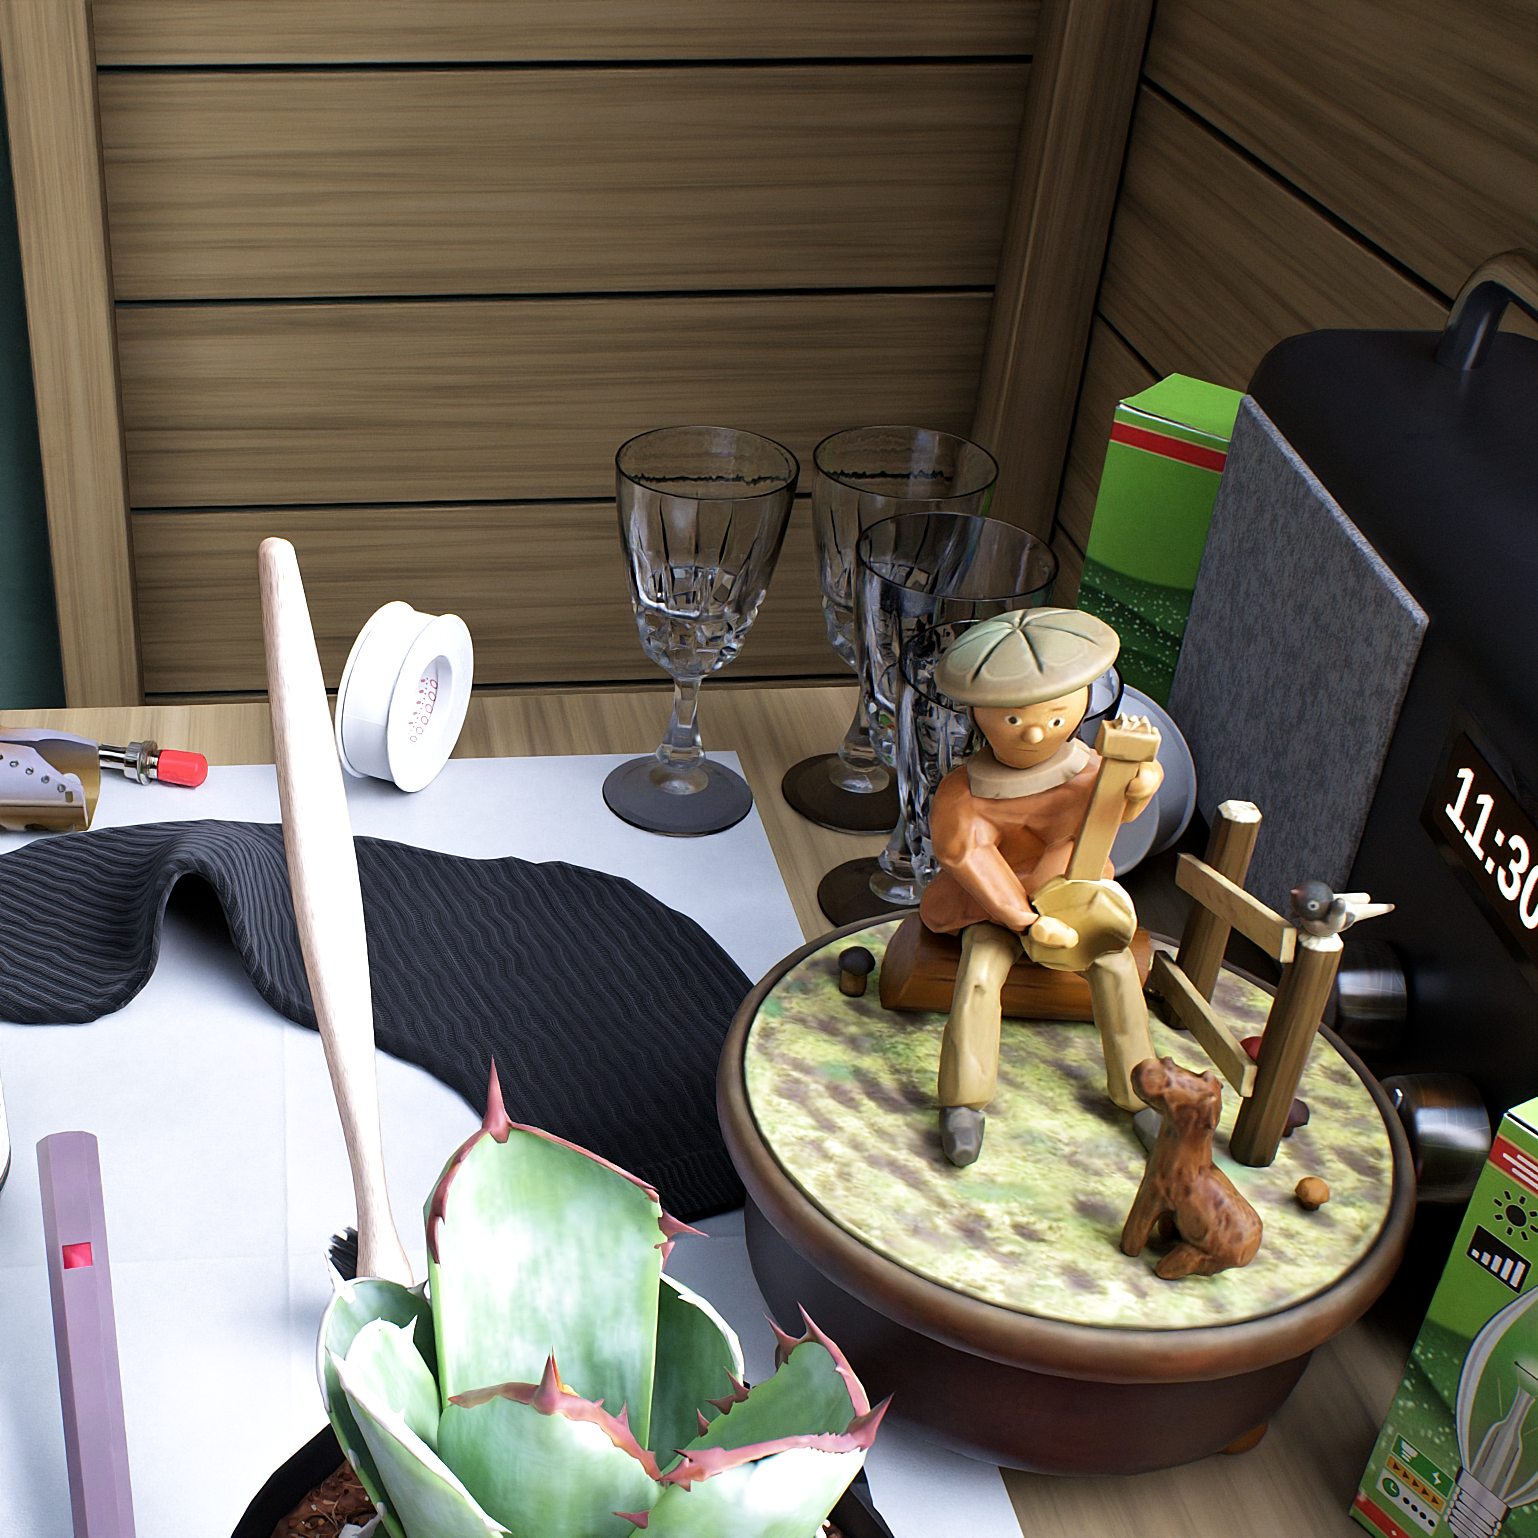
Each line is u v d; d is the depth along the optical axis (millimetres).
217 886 551
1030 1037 450
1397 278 814
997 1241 399
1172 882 618
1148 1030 421
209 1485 435
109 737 683
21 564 1222
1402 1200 409
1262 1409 415
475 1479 273
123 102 1061
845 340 1156
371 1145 433
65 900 600
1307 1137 425
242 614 1227
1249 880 558
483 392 1160
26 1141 522
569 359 1152
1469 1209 383
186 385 1146
